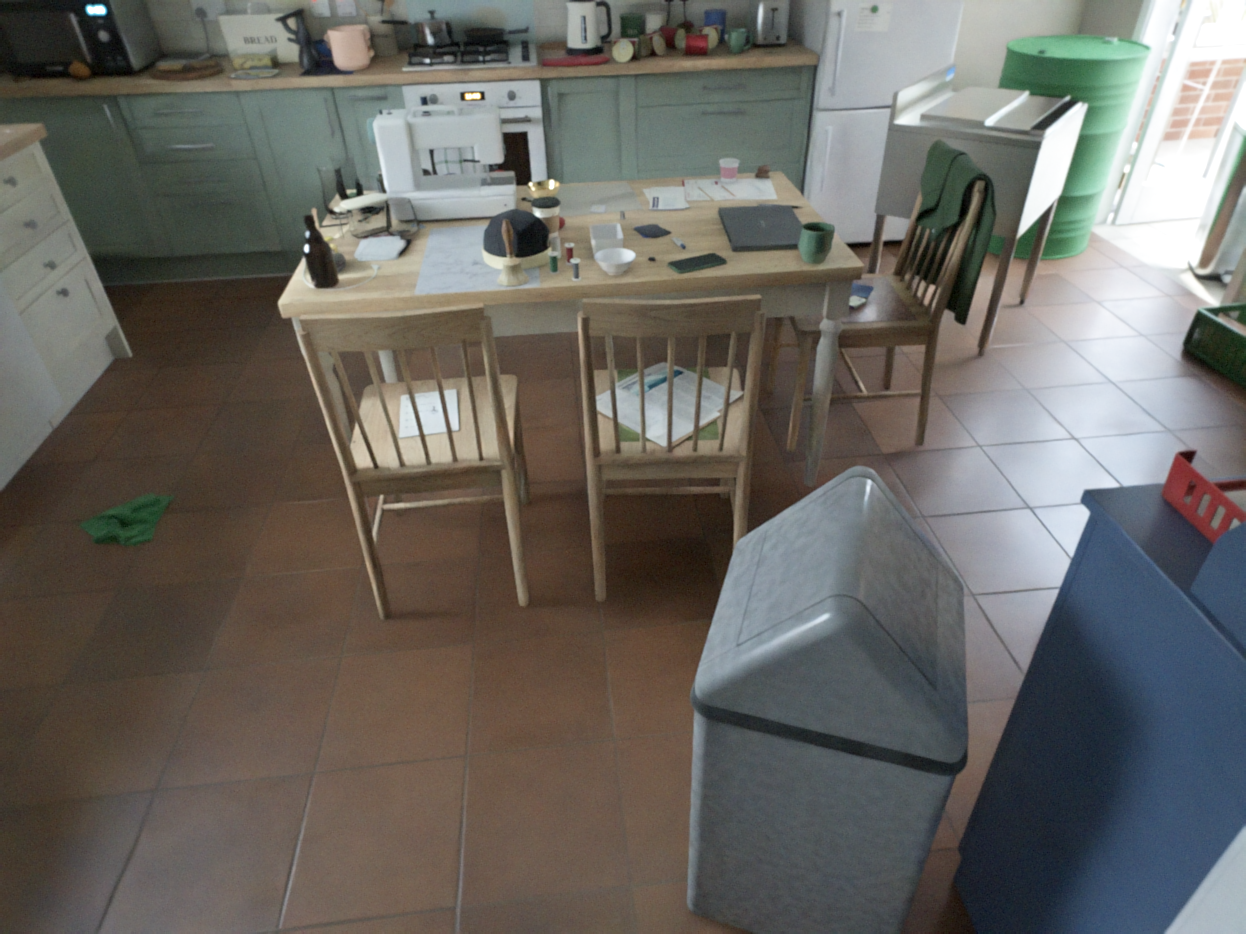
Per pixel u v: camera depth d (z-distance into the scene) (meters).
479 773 1.801
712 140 3.887
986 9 4.218
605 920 1.544
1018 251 4.042
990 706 1.914
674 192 2.653
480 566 2.340
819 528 1.201
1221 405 2.932
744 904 1.458
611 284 2.097
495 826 1.700
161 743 1.887
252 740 1.886
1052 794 1.224
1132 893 1.063
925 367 2.603
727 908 1.484
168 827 1.720
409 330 1.687
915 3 3.563
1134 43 3.783
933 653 1.124
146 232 3.862
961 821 1.687
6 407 2.625
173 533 2.493
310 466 2.761
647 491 2.273
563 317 2.180
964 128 2.935
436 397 2.217
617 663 2.041
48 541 2.478
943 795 1.136
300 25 3.583
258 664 2.069
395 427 2.107
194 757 1.854
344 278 2.153
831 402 3.014
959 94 3.235
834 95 3.688
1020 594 2.203
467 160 2.412
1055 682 1.190
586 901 1.573
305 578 2.318
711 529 2.448
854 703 1.079
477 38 3.820
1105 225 4.383
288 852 1.668
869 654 1.023
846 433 2.846
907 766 1.109
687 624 2.141
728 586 1.312
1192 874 0.954
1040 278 3.857
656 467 2.006
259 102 3.586
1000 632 2.096
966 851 1.525
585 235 2.371
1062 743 1.187
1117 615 1.042
